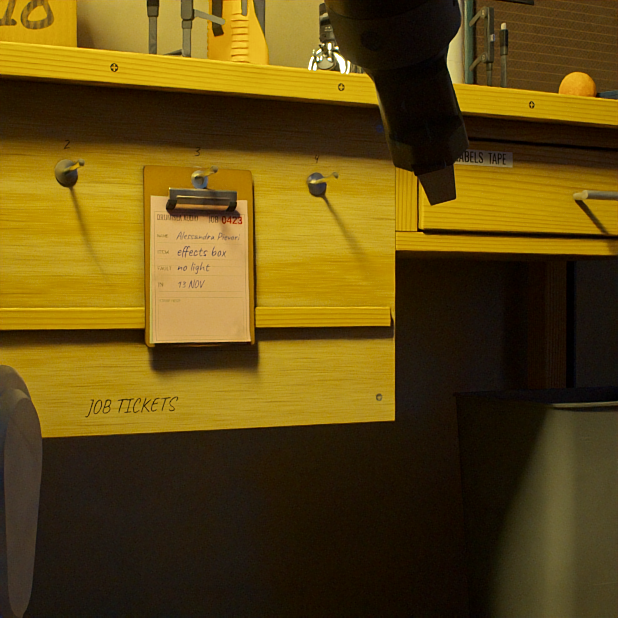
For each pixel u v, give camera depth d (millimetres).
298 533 2075
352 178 1429
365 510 2134
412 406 2177
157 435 1961
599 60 1889
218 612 2009
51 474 1883
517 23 1818
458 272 2220
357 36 947
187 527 1984
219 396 1355
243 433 2029
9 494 854
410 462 2175
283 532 2063
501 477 1796
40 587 1875
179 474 1978
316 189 1406
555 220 1558
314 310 1399
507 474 1784
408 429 2173
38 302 1263
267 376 1381
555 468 1705
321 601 2096
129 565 1940
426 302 2189
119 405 1303
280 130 1387
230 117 1359
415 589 2181
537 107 1504
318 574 2093
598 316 2367
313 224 1407
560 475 1704
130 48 1938
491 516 1819
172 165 1329
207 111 1347
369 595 2138
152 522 1957
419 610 2185
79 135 1282
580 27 1872
